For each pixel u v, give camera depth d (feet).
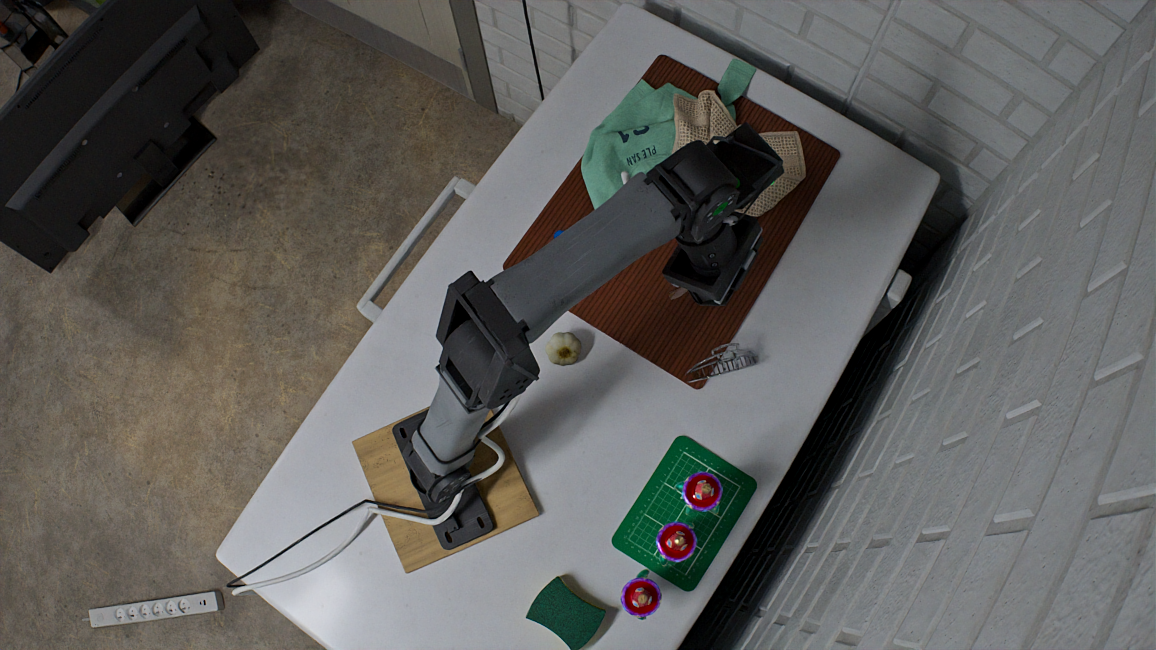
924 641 1.792
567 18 5.220
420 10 6.270
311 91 7.413
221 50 6.891
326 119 7.307
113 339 6.660
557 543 3.434
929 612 1.864
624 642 3.296
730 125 3.974
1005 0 3.004
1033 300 2.464
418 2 6.170
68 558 6.024
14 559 6.002
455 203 7.007
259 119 7.332
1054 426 1.772
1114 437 1.445
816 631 2.749
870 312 3.744
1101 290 1.900
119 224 7.022
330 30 7.641
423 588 3.375
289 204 7.038
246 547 3.425
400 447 3.495
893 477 2.992
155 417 6.434
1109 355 1.656
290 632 5.884
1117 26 2.688
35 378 6.546
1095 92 2.868
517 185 3.962
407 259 6.851
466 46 6.417
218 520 6.163
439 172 7.105
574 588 3.372
